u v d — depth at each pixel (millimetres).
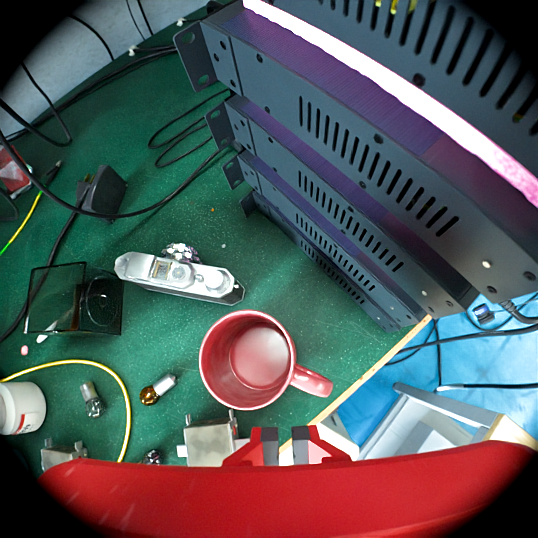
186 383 321
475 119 85
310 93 132
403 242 169
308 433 143
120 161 427
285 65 133
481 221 104
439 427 742
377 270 230
